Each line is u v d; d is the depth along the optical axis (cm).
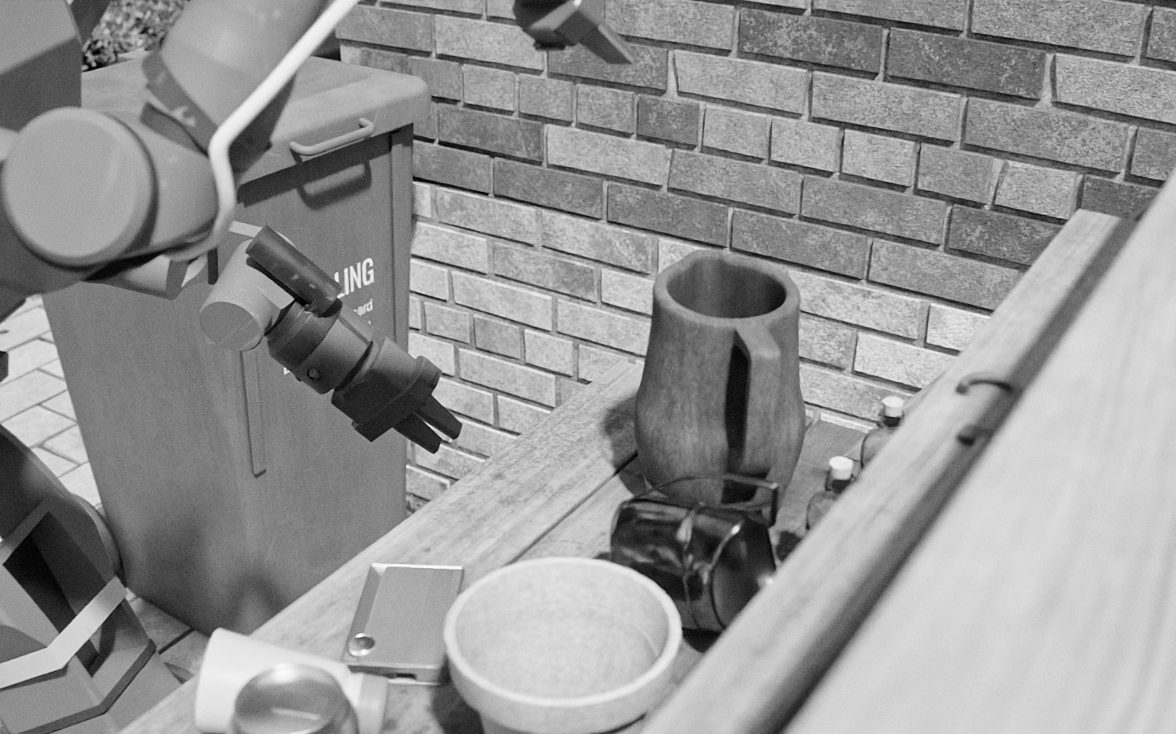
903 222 183.1
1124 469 35.2
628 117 201.1
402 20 217.8
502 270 227.5
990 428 60.3
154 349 197.2
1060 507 33.6
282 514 211.2
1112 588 30.4
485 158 219.7
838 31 177.3
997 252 177.2
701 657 85.4
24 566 112.1
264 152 69.3
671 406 94.7
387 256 212.6
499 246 225.6
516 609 76.7
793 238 193.8
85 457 283.7
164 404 202.4
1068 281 77.1
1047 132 167.0
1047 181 169.5
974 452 57.9
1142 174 162.2
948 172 176.5
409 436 137.1
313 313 127.1
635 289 213.4
